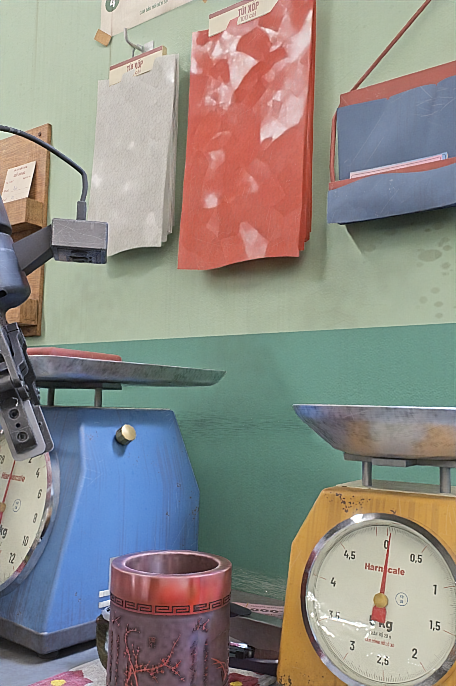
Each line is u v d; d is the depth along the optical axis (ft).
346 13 3.402
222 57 3.714
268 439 3.437
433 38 3.108
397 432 1.874
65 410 2.734
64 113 4.716
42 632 2.387
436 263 2.996
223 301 3.705
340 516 2.071
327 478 3.214
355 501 2.063
